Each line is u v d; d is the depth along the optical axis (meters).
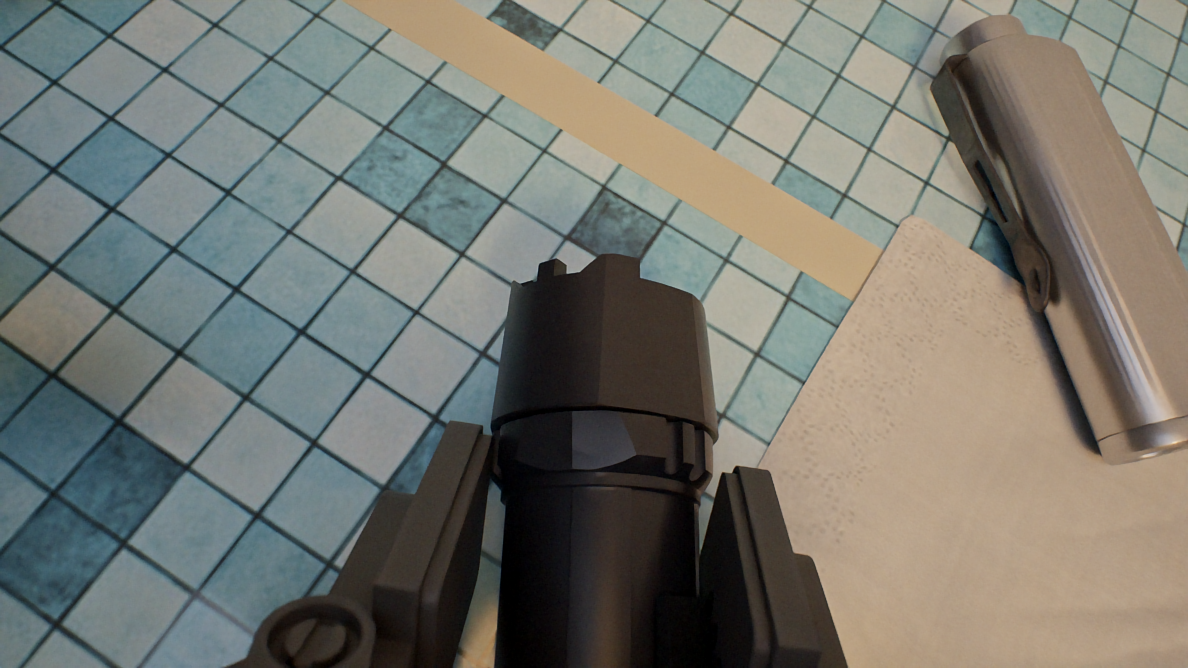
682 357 0.120
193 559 0.130
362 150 0.164
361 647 0.078
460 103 0.172
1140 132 0.199
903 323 0.166
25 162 0.152
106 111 0.159
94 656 0.123
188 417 0.139
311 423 0.142
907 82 0.193
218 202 0.155
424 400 0.146
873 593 0.144
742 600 0.095
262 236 0.154
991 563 0.149
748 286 0.165
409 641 0.086
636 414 0.112
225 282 0.149
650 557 0.108
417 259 0.156
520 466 0.113
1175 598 0.152
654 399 0.114
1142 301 0.152
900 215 0.178
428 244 0.158
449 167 0.165
